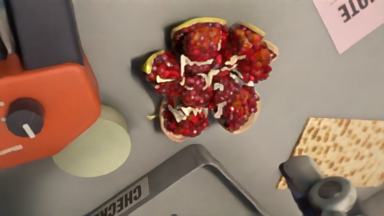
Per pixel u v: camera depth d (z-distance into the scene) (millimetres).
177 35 295
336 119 434
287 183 141
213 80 329
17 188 377
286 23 347
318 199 124
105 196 414
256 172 455
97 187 403
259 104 346
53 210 406
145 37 320
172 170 382
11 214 394
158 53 310
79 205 412
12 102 273
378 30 379
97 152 335
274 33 350
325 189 125
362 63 399
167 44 328
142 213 440
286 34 354
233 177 443
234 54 304
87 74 288
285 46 361
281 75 380
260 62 309
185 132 331
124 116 360
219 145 414
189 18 320
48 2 247
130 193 397
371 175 515
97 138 326
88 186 399
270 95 392
